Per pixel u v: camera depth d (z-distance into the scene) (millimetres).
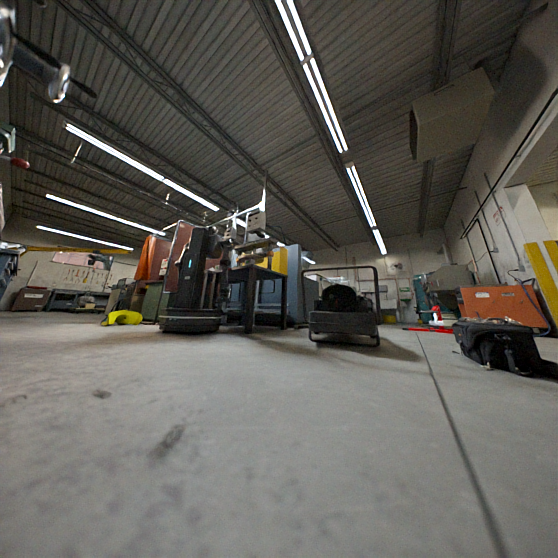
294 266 2511
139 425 299
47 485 194
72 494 186
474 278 4236
